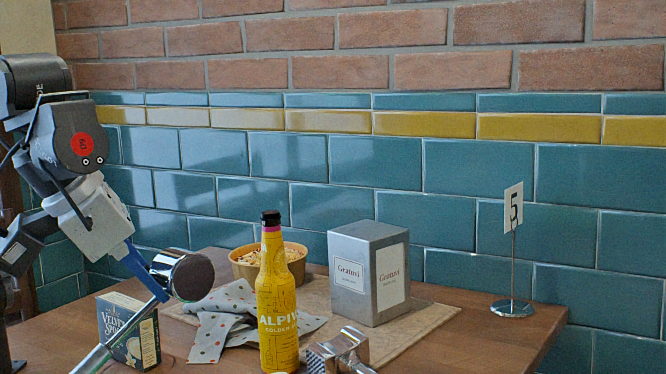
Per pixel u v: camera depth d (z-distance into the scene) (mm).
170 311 1141
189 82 1466
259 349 993
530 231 1113
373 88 1223
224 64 1402
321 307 1129
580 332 1102
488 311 1091
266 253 879
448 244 1201
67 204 692
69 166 632
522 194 1078
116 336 739
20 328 1108
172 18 1456
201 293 779
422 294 1176
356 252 1031
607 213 1040
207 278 783
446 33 1126
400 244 1059
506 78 1083
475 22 1093
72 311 1172
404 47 1174
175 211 1573
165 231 1605
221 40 1393
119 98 1599
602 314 1077
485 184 1140
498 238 1147
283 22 1299
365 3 1196
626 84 989
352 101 1250
